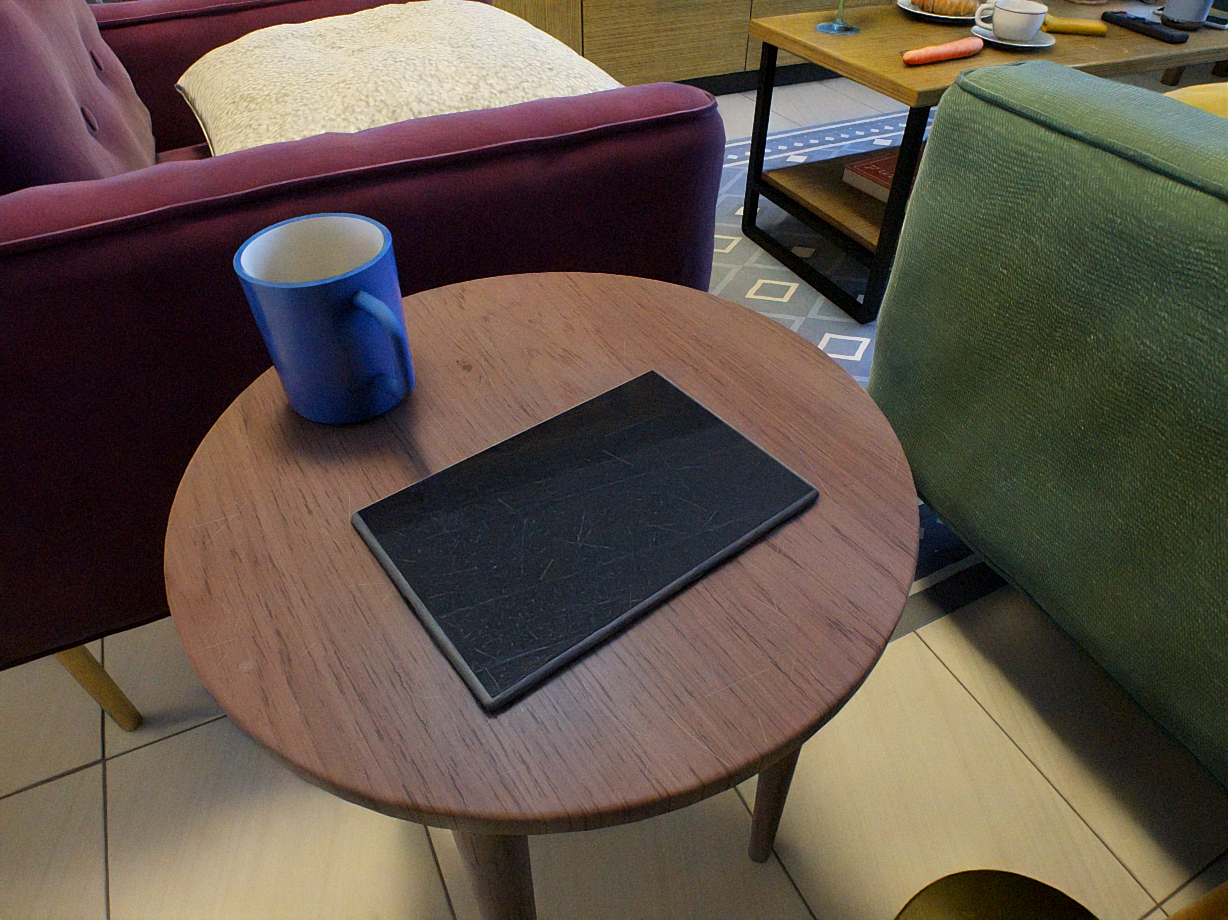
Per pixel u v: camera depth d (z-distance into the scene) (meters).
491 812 0.279
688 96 0.633
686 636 0.335
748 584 0.356
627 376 0.473
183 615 0.342
